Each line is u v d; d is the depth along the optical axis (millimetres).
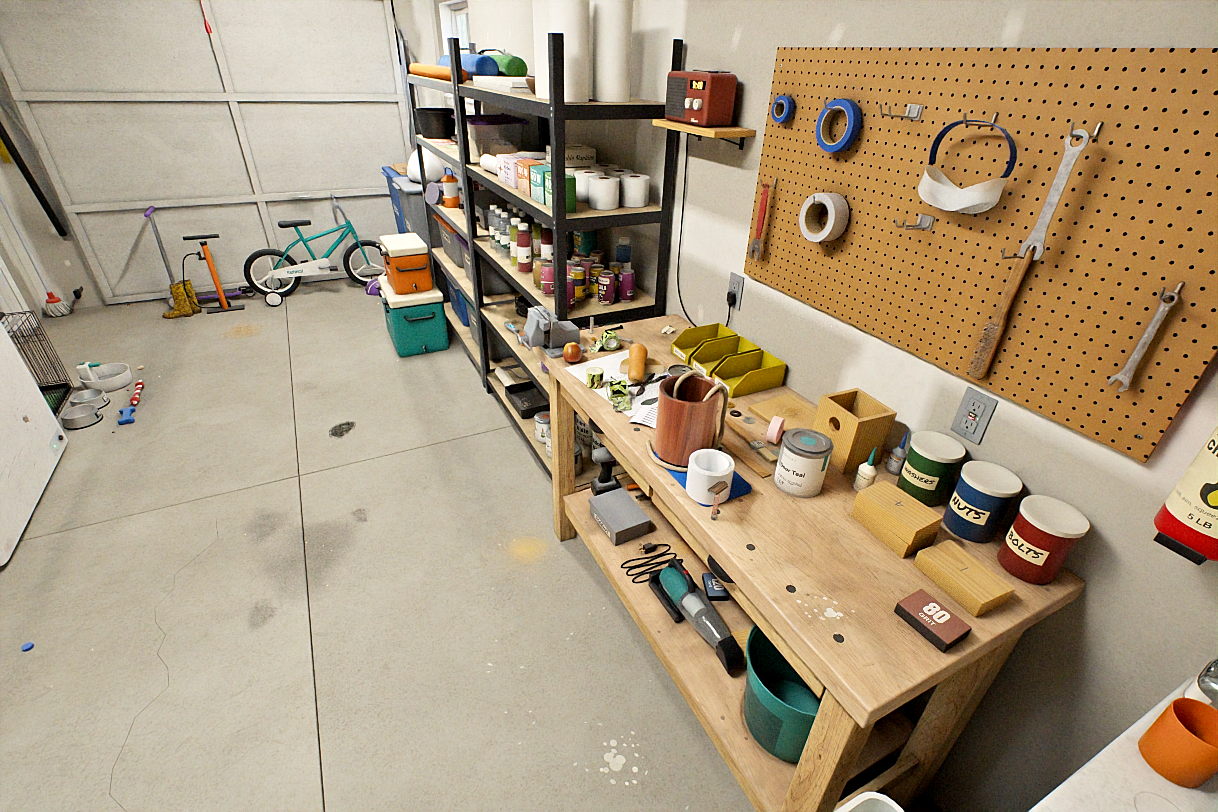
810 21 1412
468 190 2880
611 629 2057
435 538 2415
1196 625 984
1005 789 1390
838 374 1577
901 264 1309
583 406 1698
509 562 2314
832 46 1372
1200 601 972
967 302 1193
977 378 1190
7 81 3636
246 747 1673
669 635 1754
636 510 2127
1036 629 1236
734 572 1146
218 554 2303
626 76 1865
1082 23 945
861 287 1420
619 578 1941
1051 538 1054
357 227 4972
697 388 1390
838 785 1134
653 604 1852
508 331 2930
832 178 1427
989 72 1063
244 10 3997
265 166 4473
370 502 2595
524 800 1576
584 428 2773
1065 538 1045
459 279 3581
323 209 4791
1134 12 886
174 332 4057
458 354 3897
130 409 3144
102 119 3934
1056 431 1114
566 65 1771
